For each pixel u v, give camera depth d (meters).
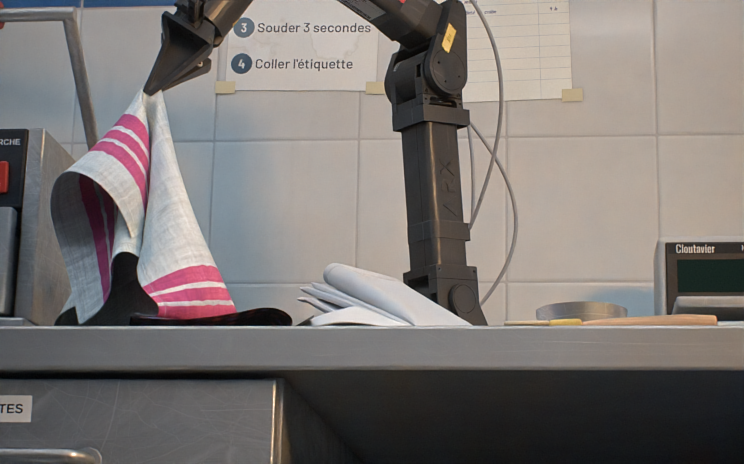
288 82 2.268
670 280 1.950
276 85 2.269
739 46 2.214
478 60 2.247
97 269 1.673
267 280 2.199
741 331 1.414
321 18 2.288
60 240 1.697
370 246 2.196
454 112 1.879
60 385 1.485
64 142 2.282
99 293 1.655
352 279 1.730
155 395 1.473
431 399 1.594
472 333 1.439
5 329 1.485
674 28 2.231
